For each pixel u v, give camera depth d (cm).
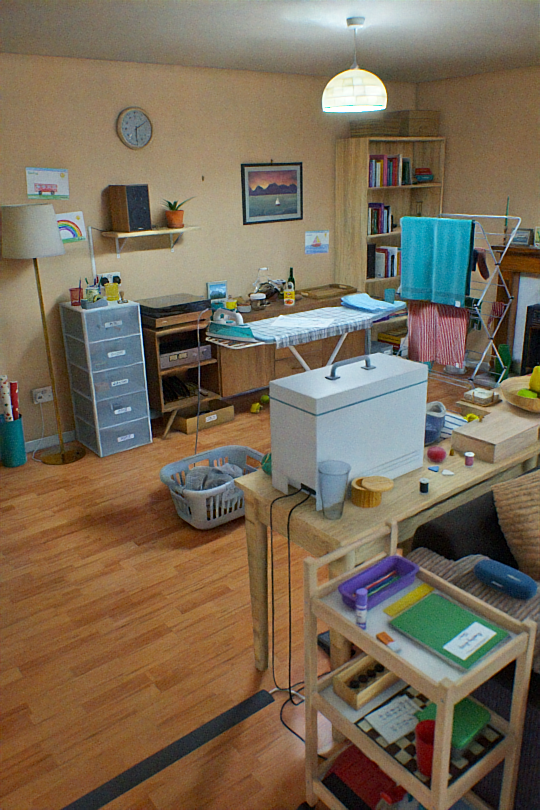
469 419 248.0
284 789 190.4
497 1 276.8
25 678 235.2
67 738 209.7
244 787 191.4
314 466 187.7
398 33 339.2
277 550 308.8
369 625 150.0
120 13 277.9
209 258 473.0
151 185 432.3
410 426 208.7
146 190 408.7
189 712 218.3
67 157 395.4
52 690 229.4
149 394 438.0
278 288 474.3
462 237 361.2
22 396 414.8
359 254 521.4
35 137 381.6
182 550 311.1
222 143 456.4
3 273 389.5
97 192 411.7
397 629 148.4
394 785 169.9
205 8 273.7
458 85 523.2
